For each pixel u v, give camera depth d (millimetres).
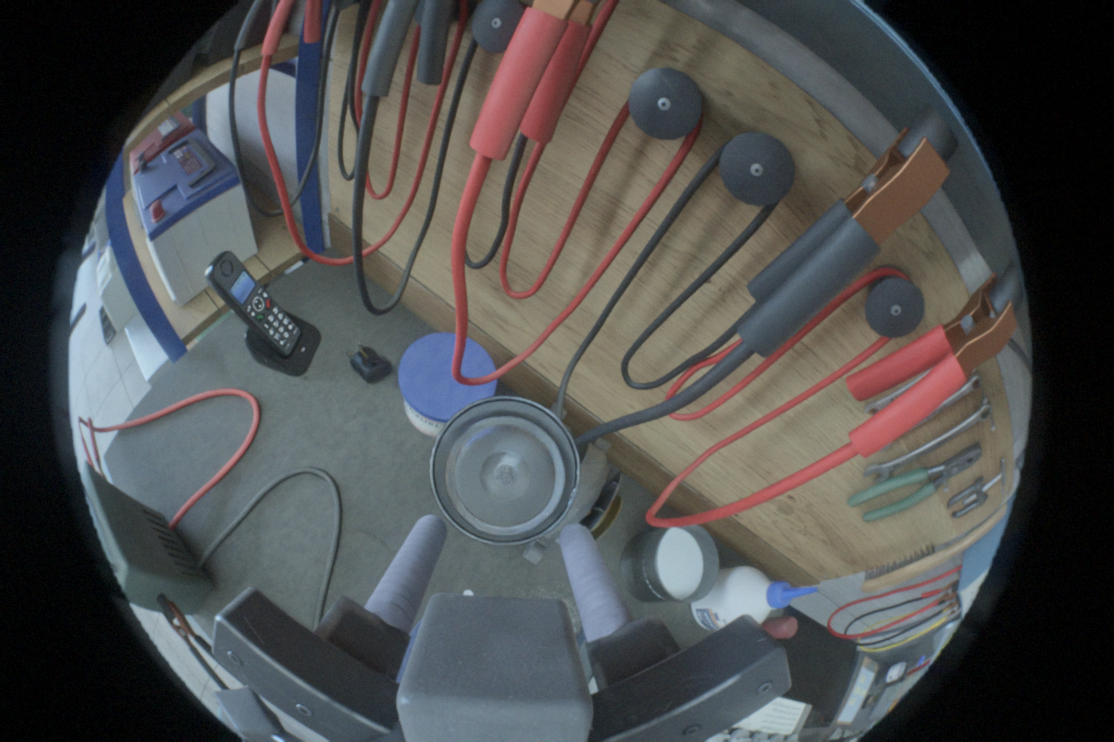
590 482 376
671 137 199
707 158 224
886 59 52
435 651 54
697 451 424
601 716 64
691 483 470
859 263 93
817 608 556
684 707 57
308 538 347
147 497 265
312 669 55
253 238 485
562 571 433
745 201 201
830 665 530
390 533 386
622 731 57
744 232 226
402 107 285
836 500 351
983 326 73
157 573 156
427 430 447
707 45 170
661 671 71
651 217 276
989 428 179
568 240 330
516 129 124
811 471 146
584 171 277
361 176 169
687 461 445
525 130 152
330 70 328
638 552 439
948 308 175
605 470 407
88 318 768
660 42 183
